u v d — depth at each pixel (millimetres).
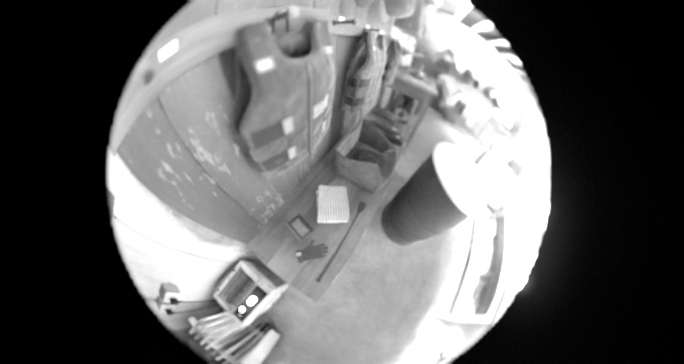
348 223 664
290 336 547
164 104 97
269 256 552
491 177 1523
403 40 1076
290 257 560
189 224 256
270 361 303
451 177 503
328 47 231
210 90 176
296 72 202
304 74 216
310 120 321
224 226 383
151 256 101
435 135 1924
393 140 971
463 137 2086
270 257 550
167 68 58
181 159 182
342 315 696
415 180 710
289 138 305
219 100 208
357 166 656
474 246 716
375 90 645
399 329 560
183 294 202
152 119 84
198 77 135
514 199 365
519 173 478
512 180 454
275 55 160
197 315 256
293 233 605
